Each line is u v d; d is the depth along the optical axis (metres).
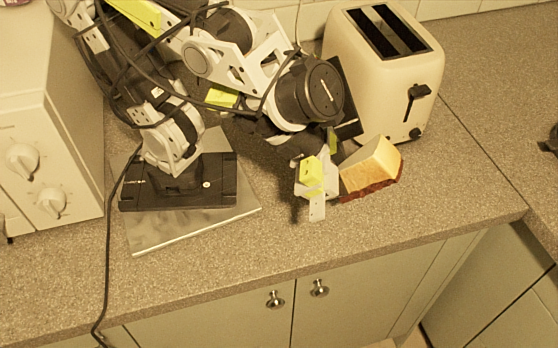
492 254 0.948
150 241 0.694
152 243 0.691
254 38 0.470
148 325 0.774
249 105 0.453
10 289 0.651
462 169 0.809
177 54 1.019
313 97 0.408
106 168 0.810
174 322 0.796
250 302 0.824
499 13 1.181
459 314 1.138
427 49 0.736
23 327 0.613
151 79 0.437
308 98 0.404
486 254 0.969
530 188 0.779
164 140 0.622
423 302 1.146
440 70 0.729
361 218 0.736
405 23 0.791
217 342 0.940
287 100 0.426
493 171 0.805
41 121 0.543
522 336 0.907
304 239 0.708
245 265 0.677
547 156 0.830
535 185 0.783
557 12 1.184
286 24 1.039
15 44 0.608
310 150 0.524
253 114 0.445
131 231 0.706
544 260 0.800
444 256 0.927
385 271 0.897
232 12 0.453
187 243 0.703
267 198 0.764
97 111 0.834
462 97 0.946
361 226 0.725
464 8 1.154
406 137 0.827
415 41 0.770
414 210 0.747
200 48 0.426
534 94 0.953
